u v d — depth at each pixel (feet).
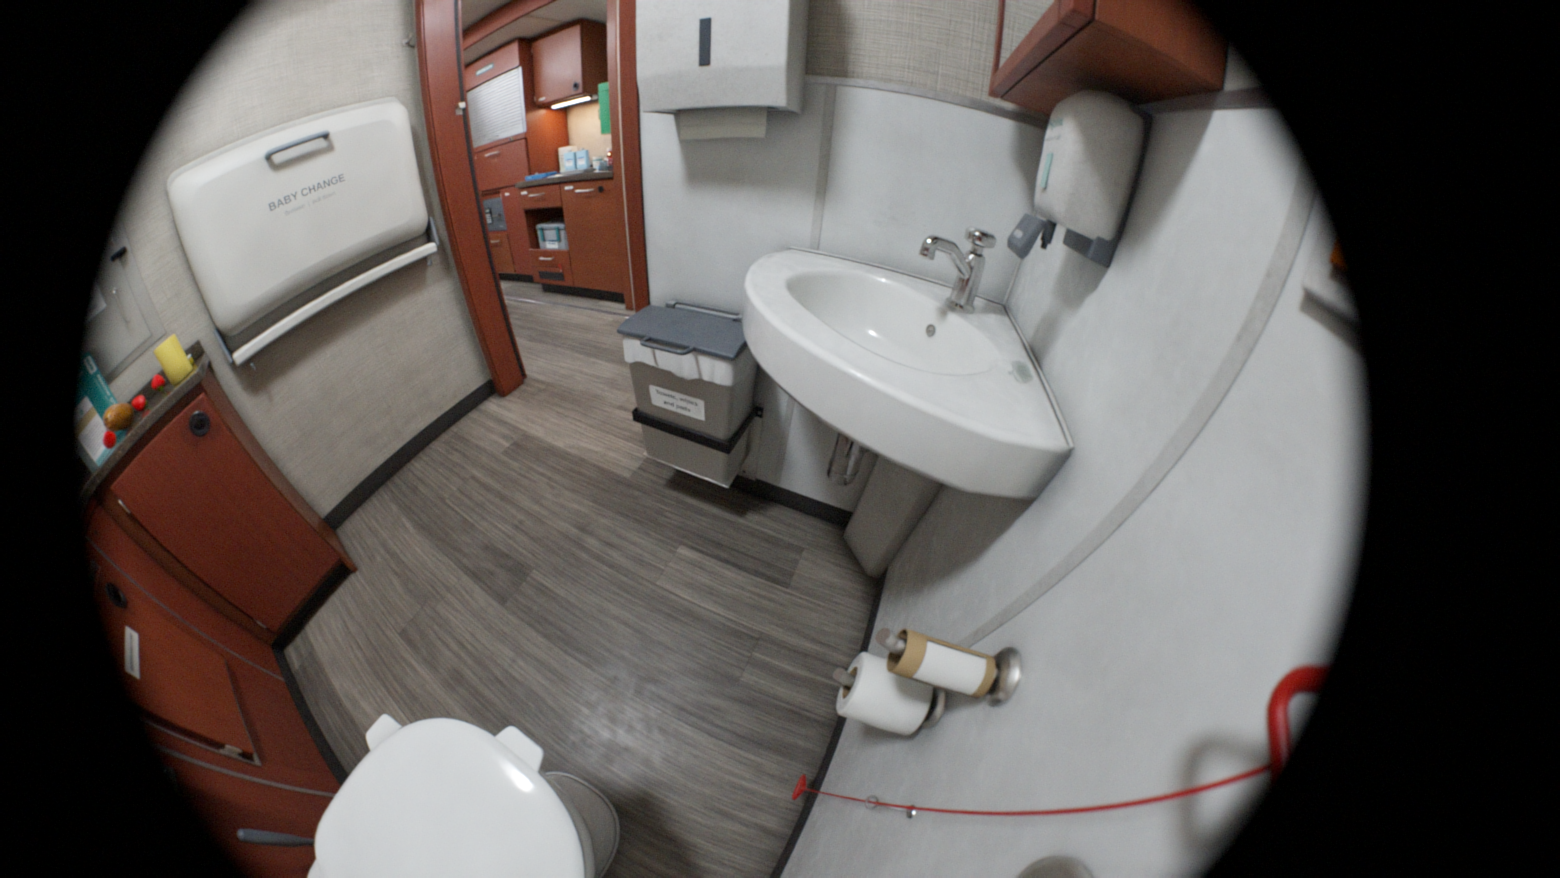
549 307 8.076
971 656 0.881
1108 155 0.568
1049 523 0.941
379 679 2.234
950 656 0.885
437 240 3.464
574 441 4.710
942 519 2.132
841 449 2.189
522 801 0.934
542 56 5.145
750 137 1.935
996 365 1.303
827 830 1.338
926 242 1.424
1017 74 0.725
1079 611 0.643
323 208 1.985
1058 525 0.885
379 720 1.069
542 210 7.774
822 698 2.566
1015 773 0.550
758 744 2.306
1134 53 0.247
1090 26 0.263
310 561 2.382
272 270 1.748
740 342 2.478
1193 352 0.418
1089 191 0.675
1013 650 0.844
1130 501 0.579
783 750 2.266
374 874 0.474
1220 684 0.182
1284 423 0.175
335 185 1.984
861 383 1.153
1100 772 0.324
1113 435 0.709
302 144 1.450
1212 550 0.300
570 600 3.143
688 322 2.697
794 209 2.149
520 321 7.554
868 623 2.999
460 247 3.782
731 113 1.740
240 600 1.573
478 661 2.593
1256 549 0.201
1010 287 1.791
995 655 0.906
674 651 2.864
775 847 1.702
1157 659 0.341
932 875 0.526
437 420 4.614
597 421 5.012
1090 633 0.568
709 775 2.123
